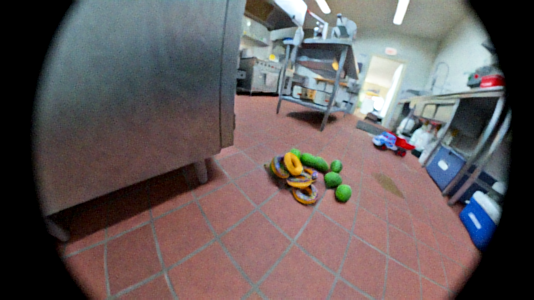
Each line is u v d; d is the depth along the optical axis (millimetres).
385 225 318
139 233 190
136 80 137
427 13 795
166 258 172
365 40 2539
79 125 78
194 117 257
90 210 151
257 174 514
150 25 111
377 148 1070
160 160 226
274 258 237
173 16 129
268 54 3273
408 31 1557
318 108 1154
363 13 1829
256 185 457
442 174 518
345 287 166
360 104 13133
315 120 1600
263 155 653
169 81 183
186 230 251
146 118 175
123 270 102
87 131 92
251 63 2345
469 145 494
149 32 116
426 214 330
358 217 359
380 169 692
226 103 311
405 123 1616
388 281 151
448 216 281
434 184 563
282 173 444
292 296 159
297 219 348
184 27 153
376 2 1316
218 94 279
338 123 1737
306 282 187
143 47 122
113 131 131
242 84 2645
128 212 219
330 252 253
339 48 897
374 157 855
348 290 159
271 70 2665
